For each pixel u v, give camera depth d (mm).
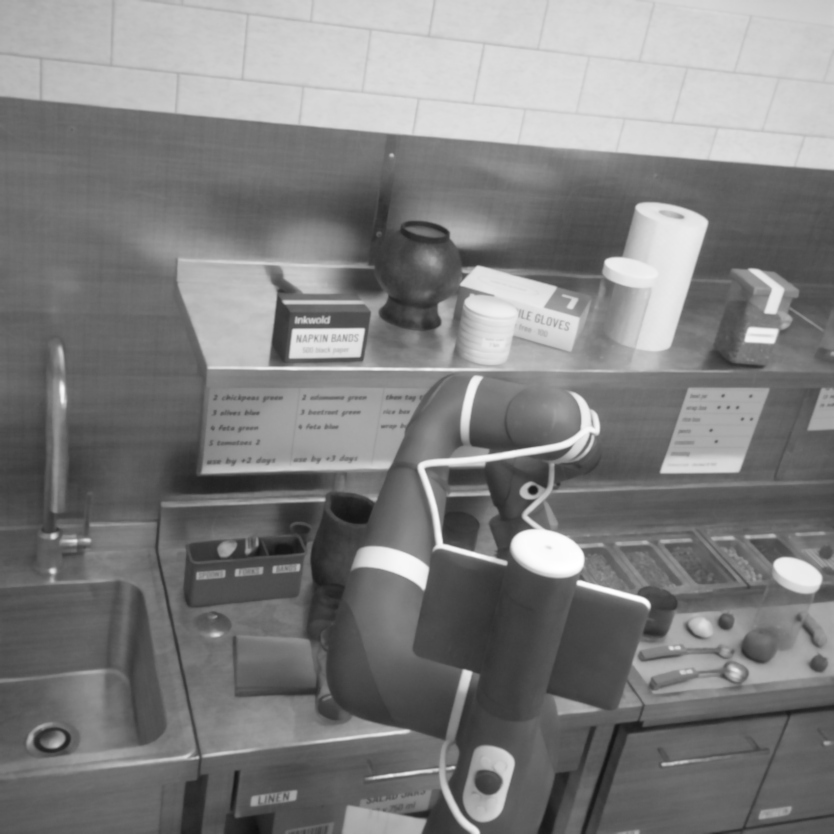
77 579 2019
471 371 1778
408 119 1899
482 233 2046
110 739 1968
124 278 1870
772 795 2300
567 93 1970
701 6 1972
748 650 2133
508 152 1983
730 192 2178
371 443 2182
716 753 2169
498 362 1806
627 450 2422
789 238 2280
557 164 2026
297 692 1849
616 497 2455
